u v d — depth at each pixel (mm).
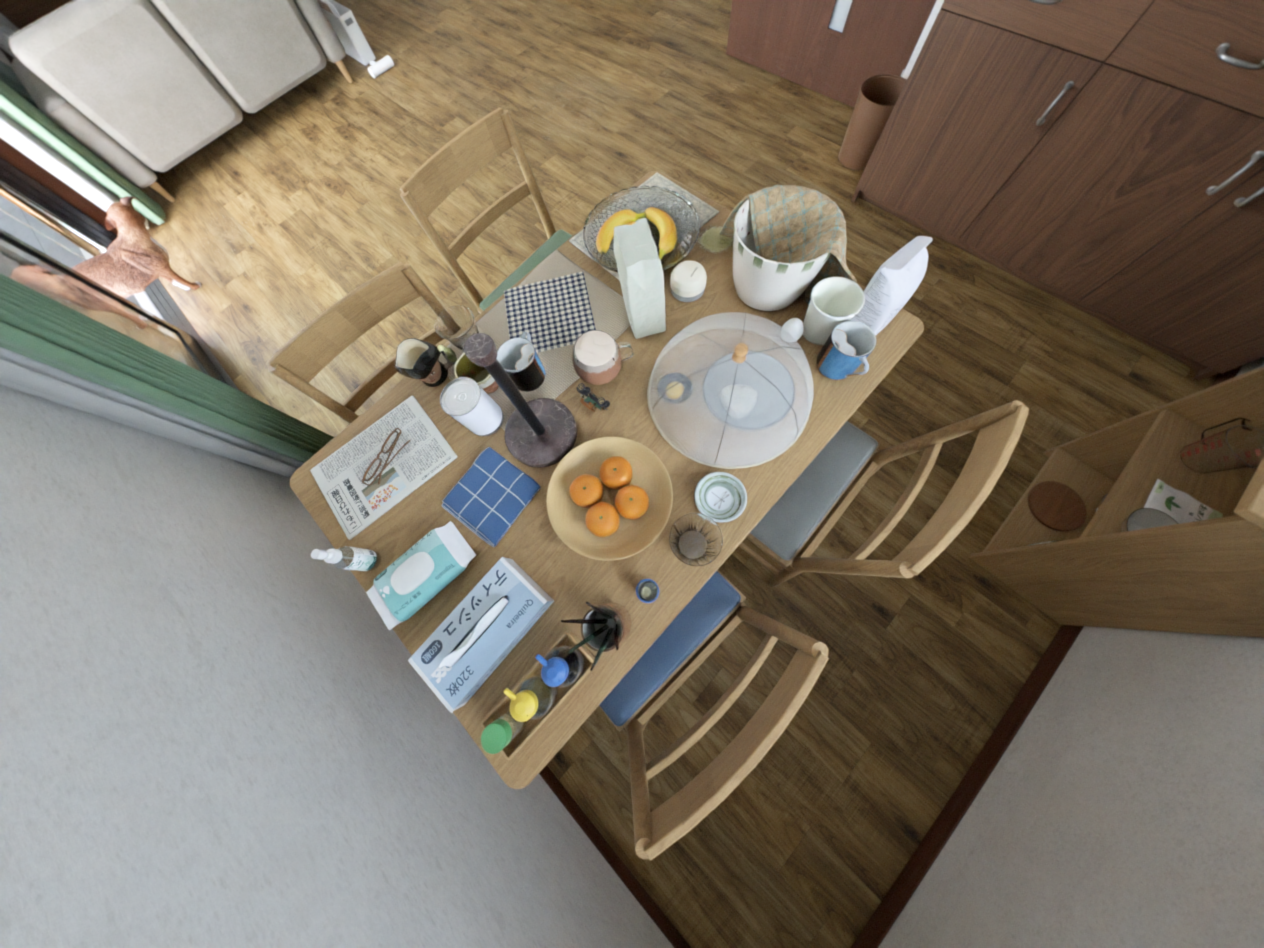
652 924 1026
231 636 750
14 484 651
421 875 673
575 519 750
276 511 1187
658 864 1123
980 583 1277
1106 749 891
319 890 547
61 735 468
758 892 1083
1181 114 1044
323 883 557
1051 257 1458
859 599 1296
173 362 984
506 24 2609
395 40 2679
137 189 2180
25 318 713
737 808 1148
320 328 889
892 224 1775
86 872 404
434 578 700
